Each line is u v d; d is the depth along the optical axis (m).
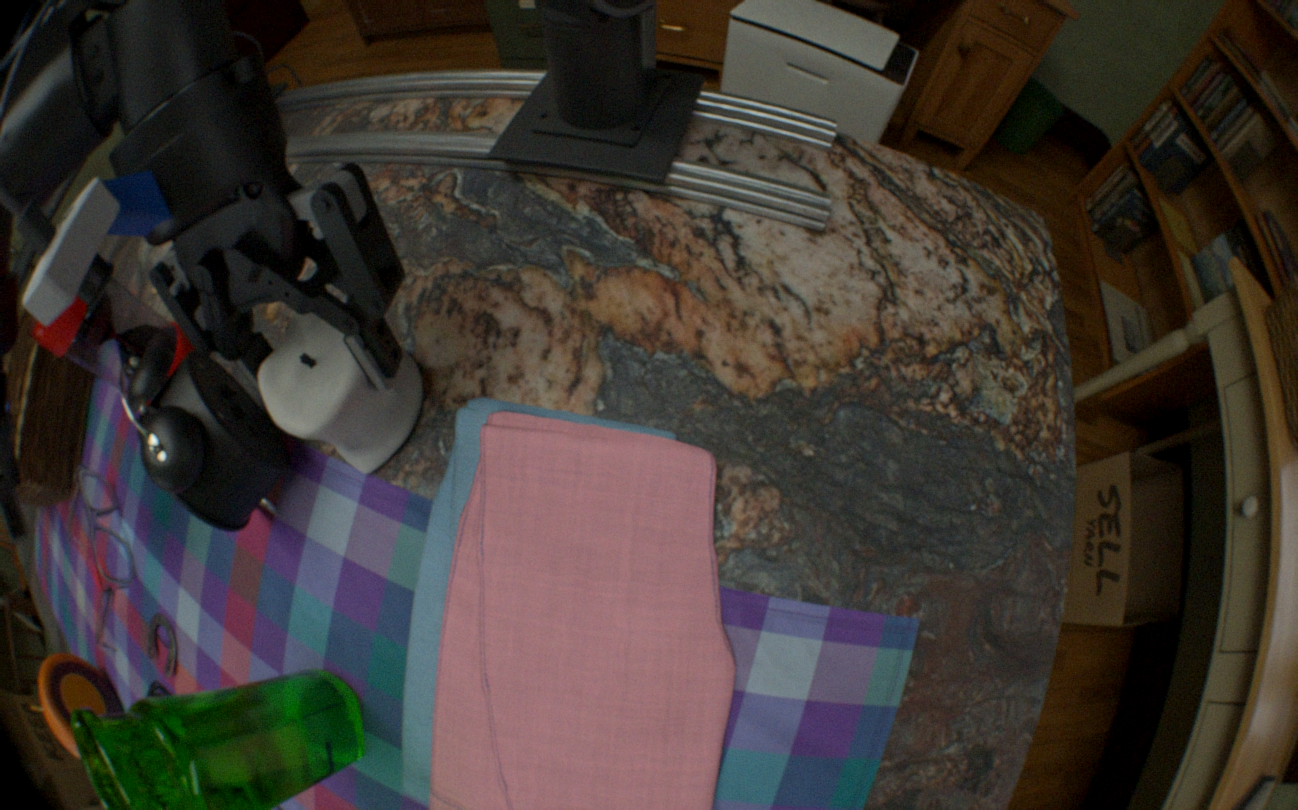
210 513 0.156
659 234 0.291
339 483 0.231
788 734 0.201
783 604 0.224
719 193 0.292
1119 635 0.853
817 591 0.227
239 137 0.093
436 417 0.248
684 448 0.238
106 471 0.207
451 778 0.173
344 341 0.169
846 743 0.198
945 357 0.273
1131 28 0.804
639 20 0.218
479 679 0.191
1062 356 0.280
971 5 0.780
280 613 0.201
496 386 0.255
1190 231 0.839
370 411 0.202
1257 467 0.318
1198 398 0.822
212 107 0.077
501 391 0.254
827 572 0.230
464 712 0.185
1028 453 0.255
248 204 0.112
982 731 0.197
